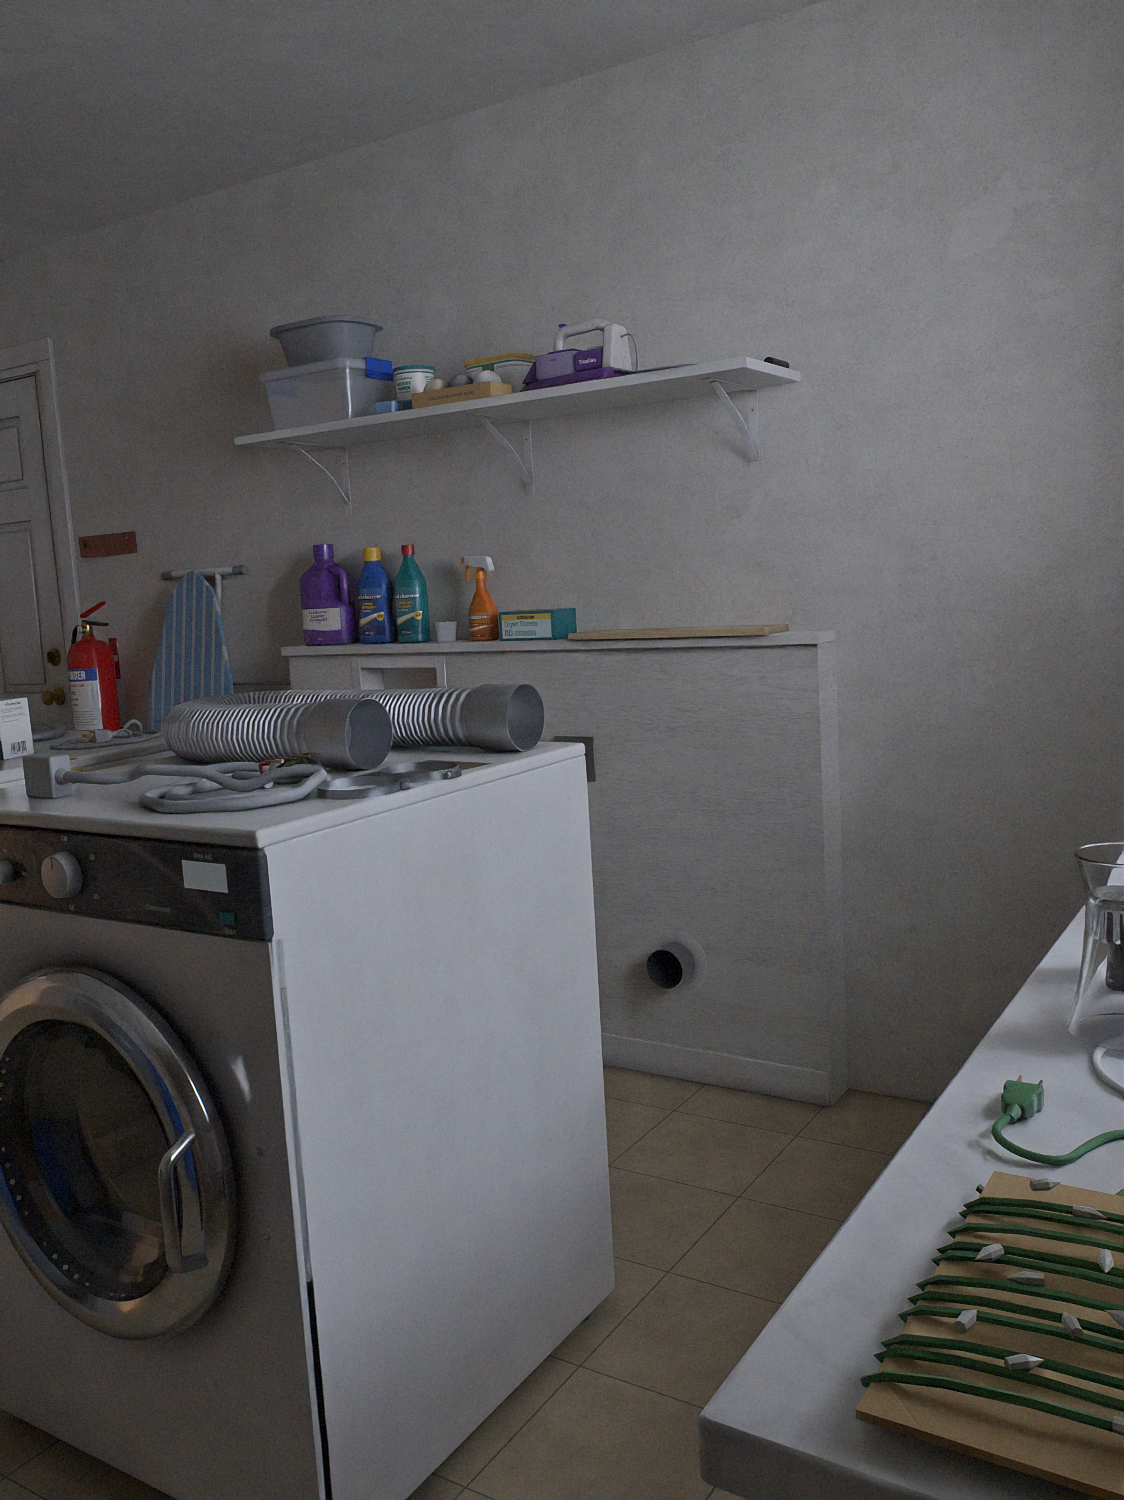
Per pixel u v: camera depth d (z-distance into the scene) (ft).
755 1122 9.314
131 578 13.522
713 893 9.813
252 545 12.476
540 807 6.317
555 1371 6.527
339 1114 5.111
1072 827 8.635
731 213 9.325
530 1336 6.347
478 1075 5.919
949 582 8.848
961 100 8.357
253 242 11.902
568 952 6.573
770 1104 9.610
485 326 10.632
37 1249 5.660
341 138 10.852
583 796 6.665
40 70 9.125
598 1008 6.847
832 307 9.018
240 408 12.299
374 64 9.361
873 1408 1.608
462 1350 5.860
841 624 9.318
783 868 9.459
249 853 4.730
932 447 8.779
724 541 9.730
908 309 8.734
